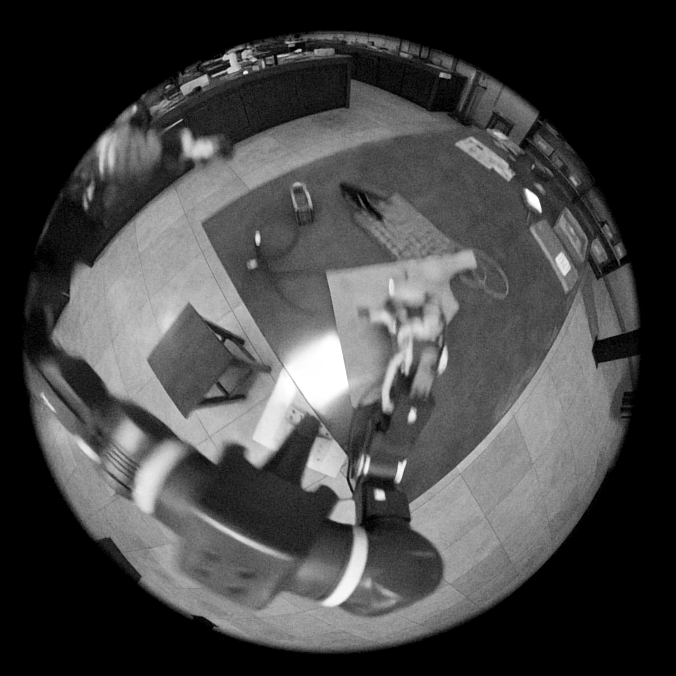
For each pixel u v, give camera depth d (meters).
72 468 1.116
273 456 0.321
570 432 1.219
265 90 1.237
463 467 1.232
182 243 1.527
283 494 0.185
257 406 1.317
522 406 1.291
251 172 1.654
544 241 0.617
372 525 0.204
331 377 0.555
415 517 1.176
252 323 1.403
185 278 1.468
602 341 1.240
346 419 0.538
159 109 0.894
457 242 0.623
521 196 0.691
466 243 0.623
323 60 1.039
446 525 1.150
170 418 1.294
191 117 1.098
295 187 0.603
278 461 0.330
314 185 0.660
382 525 0.199
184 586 0.952
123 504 1.118
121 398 0.170
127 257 1.534
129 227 1.609
